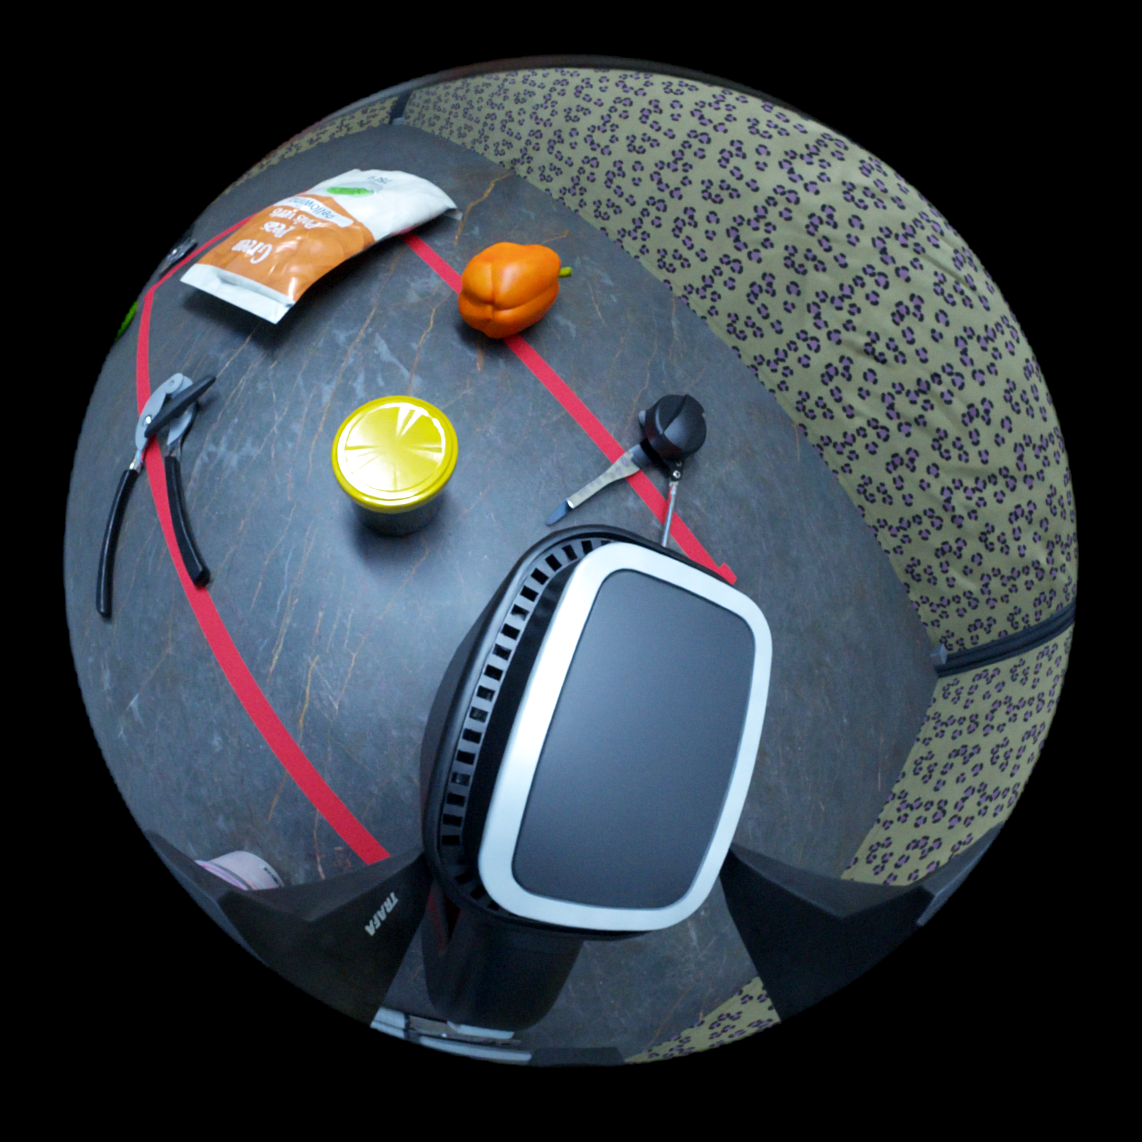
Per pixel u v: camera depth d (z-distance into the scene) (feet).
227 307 0.886
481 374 1.063
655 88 0.771
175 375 0.741
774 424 1.363
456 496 0.948
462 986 0.253
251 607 0.740
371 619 0.818
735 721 0.314
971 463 0.933
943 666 1.290
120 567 0.624
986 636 1.115
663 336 1.324
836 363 1.152
